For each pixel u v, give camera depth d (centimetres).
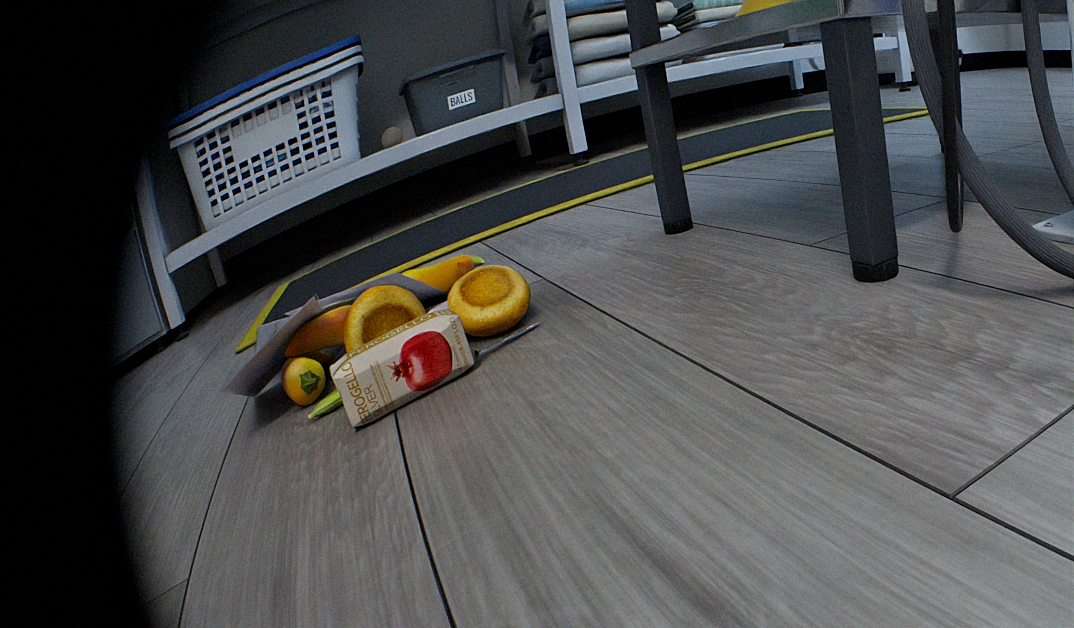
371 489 29.8
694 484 27.9
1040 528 23.0
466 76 163.3
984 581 21.2
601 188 105.5
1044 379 32.3
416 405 38.8
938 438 28.9
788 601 21.3
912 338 38.2
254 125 102.6
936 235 55.8
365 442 34.9
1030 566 21.4
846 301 44.4
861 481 26.8
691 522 25.6
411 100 136.7
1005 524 23.6
